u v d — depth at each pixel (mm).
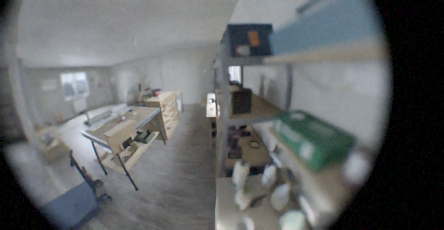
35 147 609
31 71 1480
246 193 273
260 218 211
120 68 5141
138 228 413
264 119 482
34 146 599
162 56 4569
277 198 239
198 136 2154
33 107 1005
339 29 77
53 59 1612
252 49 492
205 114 3329
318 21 114
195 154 1591
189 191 887
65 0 461
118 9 929
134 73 4982
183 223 507
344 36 71
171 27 1821
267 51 476
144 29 1700
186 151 1688
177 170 1246
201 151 1657
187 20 1597
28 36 515
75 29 951
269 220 188
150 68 4709
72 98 3099
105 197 592
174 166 1329
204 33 2340
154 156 1549
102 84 4982
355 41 55
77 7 616
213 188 899
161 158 1507
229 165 567
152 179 1057
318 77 257
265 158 538
